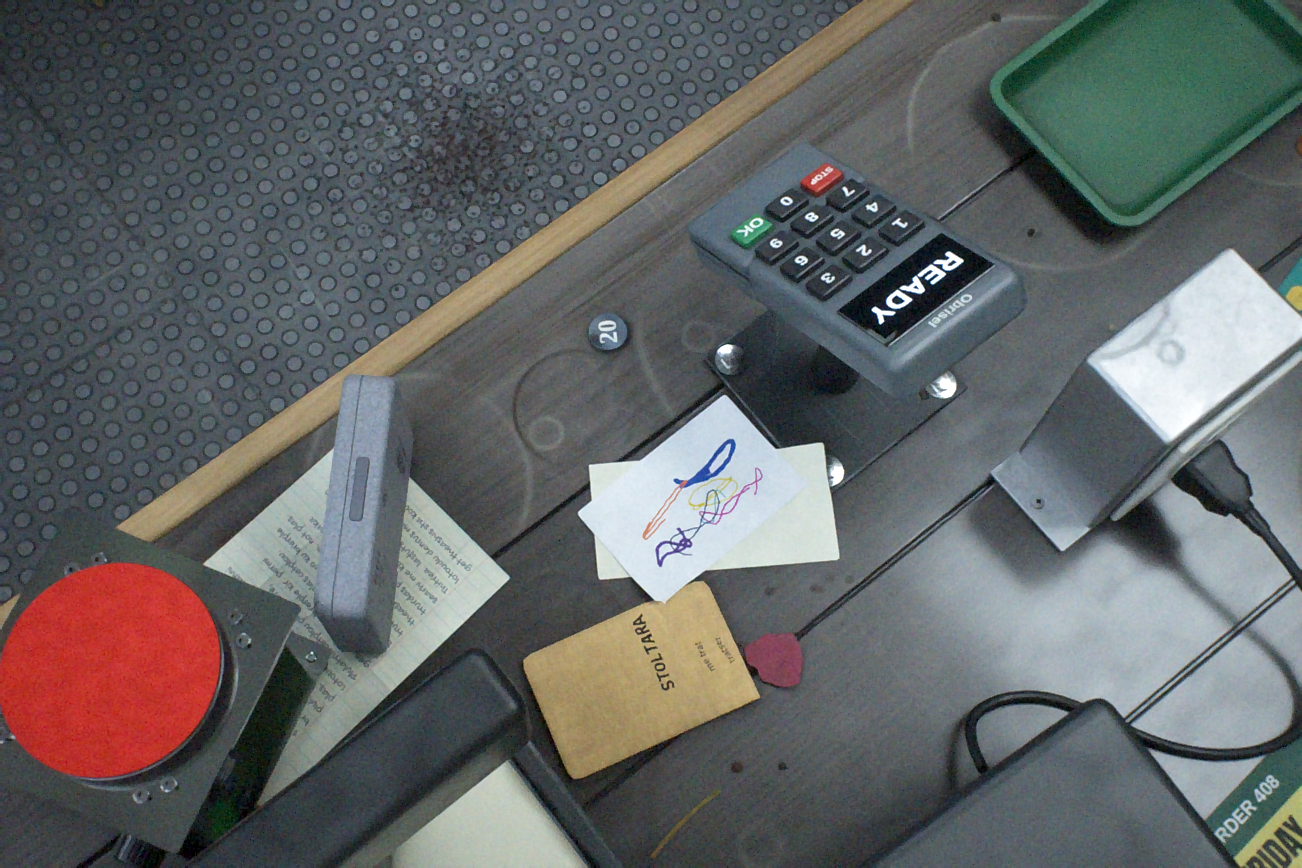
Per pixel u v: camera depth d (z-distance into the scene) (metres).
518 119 2.112
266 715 0.922
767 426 1.007
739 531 0.990
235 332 2.015
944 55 1.095
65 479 1.955
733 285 0.937
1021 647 0.973
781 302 0.892
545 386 1.018
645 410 1.015
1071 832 0.803
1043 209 1.061
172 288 2.031
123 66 2.124
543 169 2.091
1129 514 1.000
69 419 1.977
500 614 0.974
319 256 2.048
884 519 0.996
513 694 0.599
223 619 0.851
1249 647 0.976
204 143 2.093
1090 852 0.800
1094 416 0.898
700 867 0.932
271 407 1.986
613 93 2.126
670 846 0.935
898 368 0.829
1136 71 1.089
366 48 2.139
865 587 0.983
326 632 0.968
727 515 0.992
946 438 1.013
